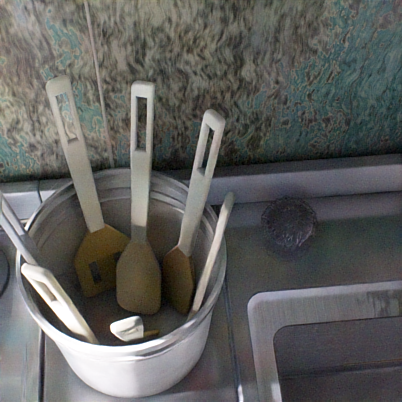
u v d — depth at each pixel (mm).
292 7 742
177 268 836
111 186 801
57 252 819
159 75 805
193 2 725
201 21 747
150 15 734
